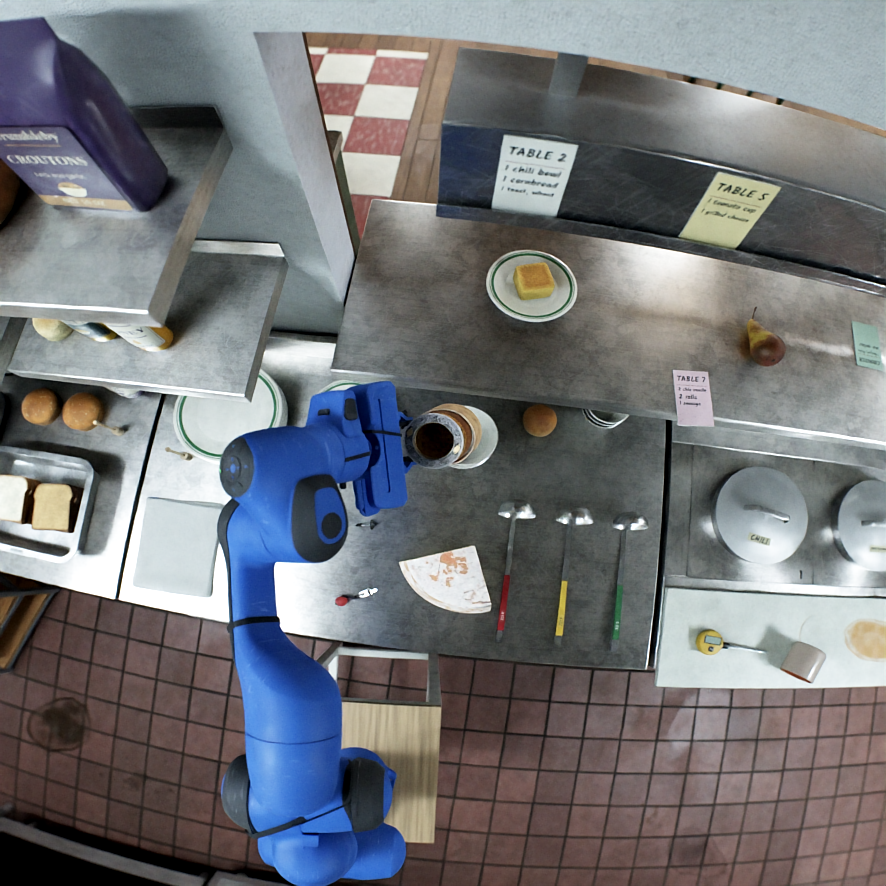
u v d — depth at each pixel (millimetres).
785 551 1089
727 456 1178
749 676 1035
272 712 500
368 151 2470
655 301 993
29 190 500
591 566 1109
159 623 1884
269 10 372
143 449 1152
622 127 486
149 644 1861
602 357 959
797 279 1022
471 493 1145
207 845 1660
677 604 1076
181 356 757
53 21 368
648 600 1091
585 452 1173
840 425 938
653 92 503
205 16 376
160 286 475
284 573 1092
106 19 372
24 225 488
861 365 971
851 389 959
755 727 1817
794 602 1078
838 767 1764
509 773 1773
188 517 1110
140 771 1727
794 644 1024
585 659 1058
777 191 477
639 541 1124
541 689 1859
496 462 1163
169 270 485
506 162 506
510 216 572
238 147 559
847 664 1039
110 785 1706
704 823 1714
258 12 374
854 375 967
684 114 496
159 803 1696
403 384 968
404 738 1107
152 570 1078
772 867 1653
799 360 971
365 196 2393
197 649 1867
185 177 502
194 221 511
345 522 597
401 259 1003
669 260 1020
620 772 1777
